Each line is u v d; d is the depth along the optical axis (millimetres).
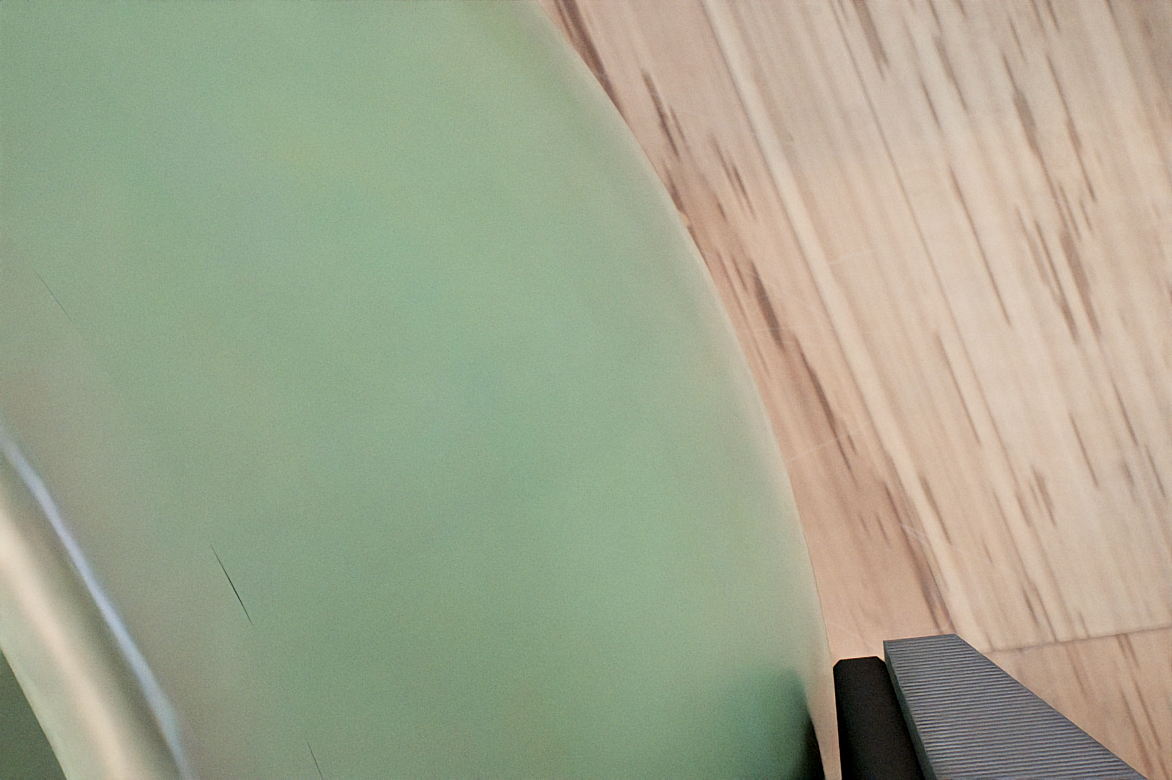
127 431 76
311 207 84
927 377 253
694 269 110
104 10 82
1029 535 257
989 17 233
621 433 93
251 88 85
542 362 90
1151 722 263
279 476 79
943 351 251
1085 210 239
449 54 95
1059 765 91
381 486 82
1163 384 245
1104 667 262
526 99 99
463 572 83
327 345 82
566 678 86
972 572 262
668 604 92
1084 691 264
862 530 264
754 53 243
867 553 265
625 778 87
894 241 247
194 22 85
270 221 82
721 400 104
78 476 75
